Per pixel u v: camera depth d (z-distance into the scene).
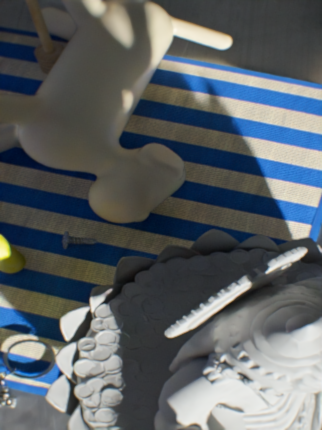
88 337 0.363
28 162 0.468
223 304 0.204
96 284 0.439
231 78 0.490
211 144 0.472
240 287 0.198
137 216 0.420
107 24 0.435
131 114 0.445
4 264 0.412
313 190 0.461
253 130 0.476
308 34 0.508
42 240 0.449
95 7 0.441
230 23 0.512
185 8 0.517
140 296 0.371
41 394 0.415
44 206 0.457
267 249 0.383
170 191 0.430
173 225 0.452
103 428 0.346
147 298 0.370
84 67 0.421
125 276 0.378
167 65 0.494
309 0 0.520
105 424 0.345
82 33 0.439
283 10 0.516
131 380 0.355
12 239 0.449
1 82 0.490
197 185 0.462
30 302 0.435
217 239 0.380
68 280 0.440
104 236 0.450
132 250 0.447
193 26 0.474
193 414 0.267
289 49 0.504
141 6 0.444
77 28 0.450
